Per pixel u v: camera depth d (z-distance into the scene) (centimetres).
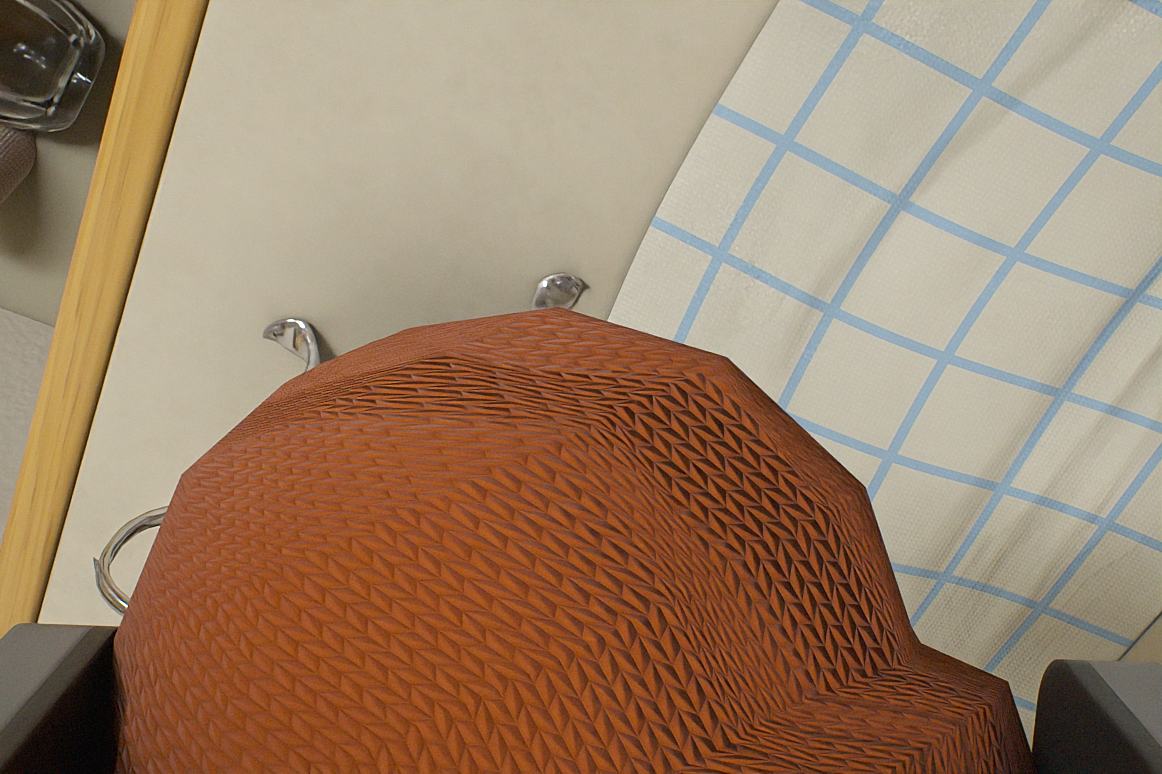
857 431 37.1
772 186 33.5
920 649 10.2
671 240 34.4
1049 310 34.9
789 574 9.0
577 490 8.3
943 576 39.3
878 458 37.4
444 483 8.3
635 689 8.0
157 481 39.5
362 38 32.5
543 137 33.5
